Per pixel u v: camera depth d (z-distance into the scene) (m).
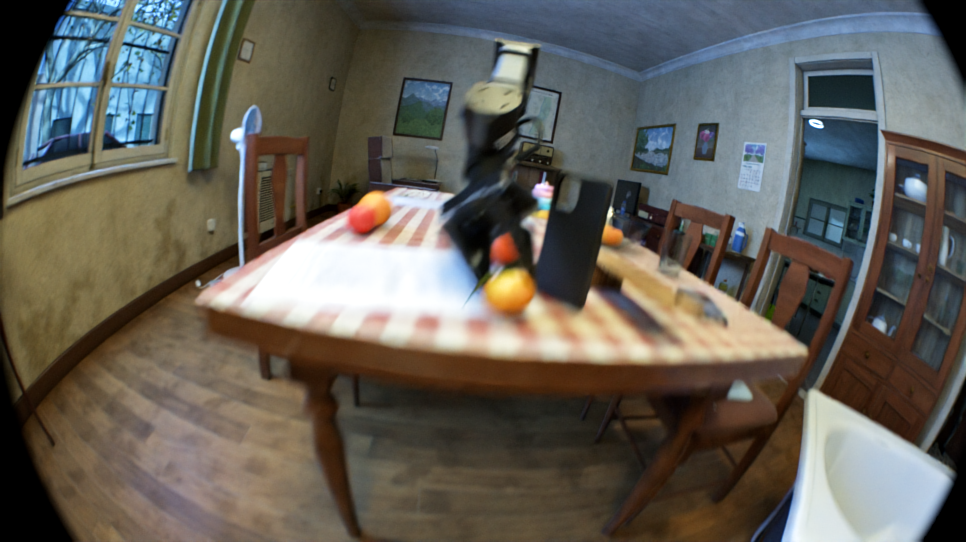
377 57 3.800
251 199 0.874
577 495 0.894
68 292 0.465
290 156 2.921
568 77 4.177
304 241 0.493
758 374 0.372
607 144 4.551
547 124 4.377
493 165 0.383
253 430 0.831
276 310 0.276
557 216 0.424
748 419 0.650
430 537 0.678
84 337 0.563
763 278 2.075
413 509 0.761
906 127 0.581
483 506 0.820
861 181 2.964
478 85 0.349
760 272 0.935
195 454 0.610
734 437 0.661
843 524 0.173
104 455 0.315
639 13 2.401
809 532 0.203
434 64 3.944
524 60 0.507
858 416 0.457
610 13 2.597
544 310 0.405
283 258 0.404
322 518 0.634
